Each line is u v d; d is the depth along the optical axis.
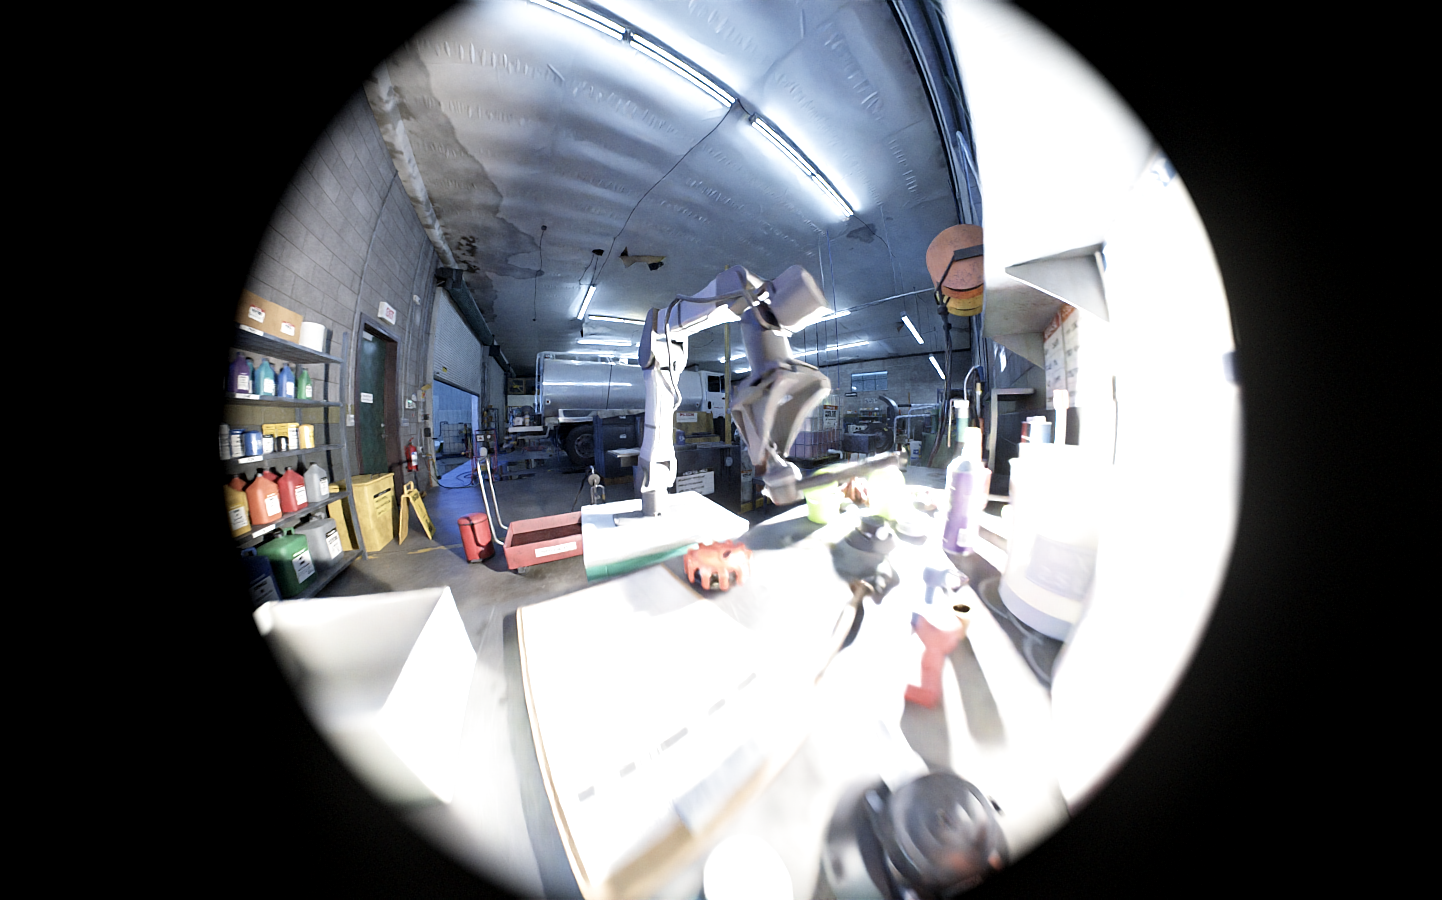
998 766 0.065
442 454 5.942
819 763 0.106
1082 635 0.086
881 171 2.444
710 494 2.466
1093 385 0.310
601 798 0.075
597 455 4.489
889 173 2.447
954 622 0.146
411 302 2.202
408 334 2.268
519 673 0.156
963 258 0.943
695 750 0.117
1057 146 0.107
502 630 0.200
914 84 1.181
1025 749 0.065
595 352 11.936
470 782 0.056
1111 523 0.092
